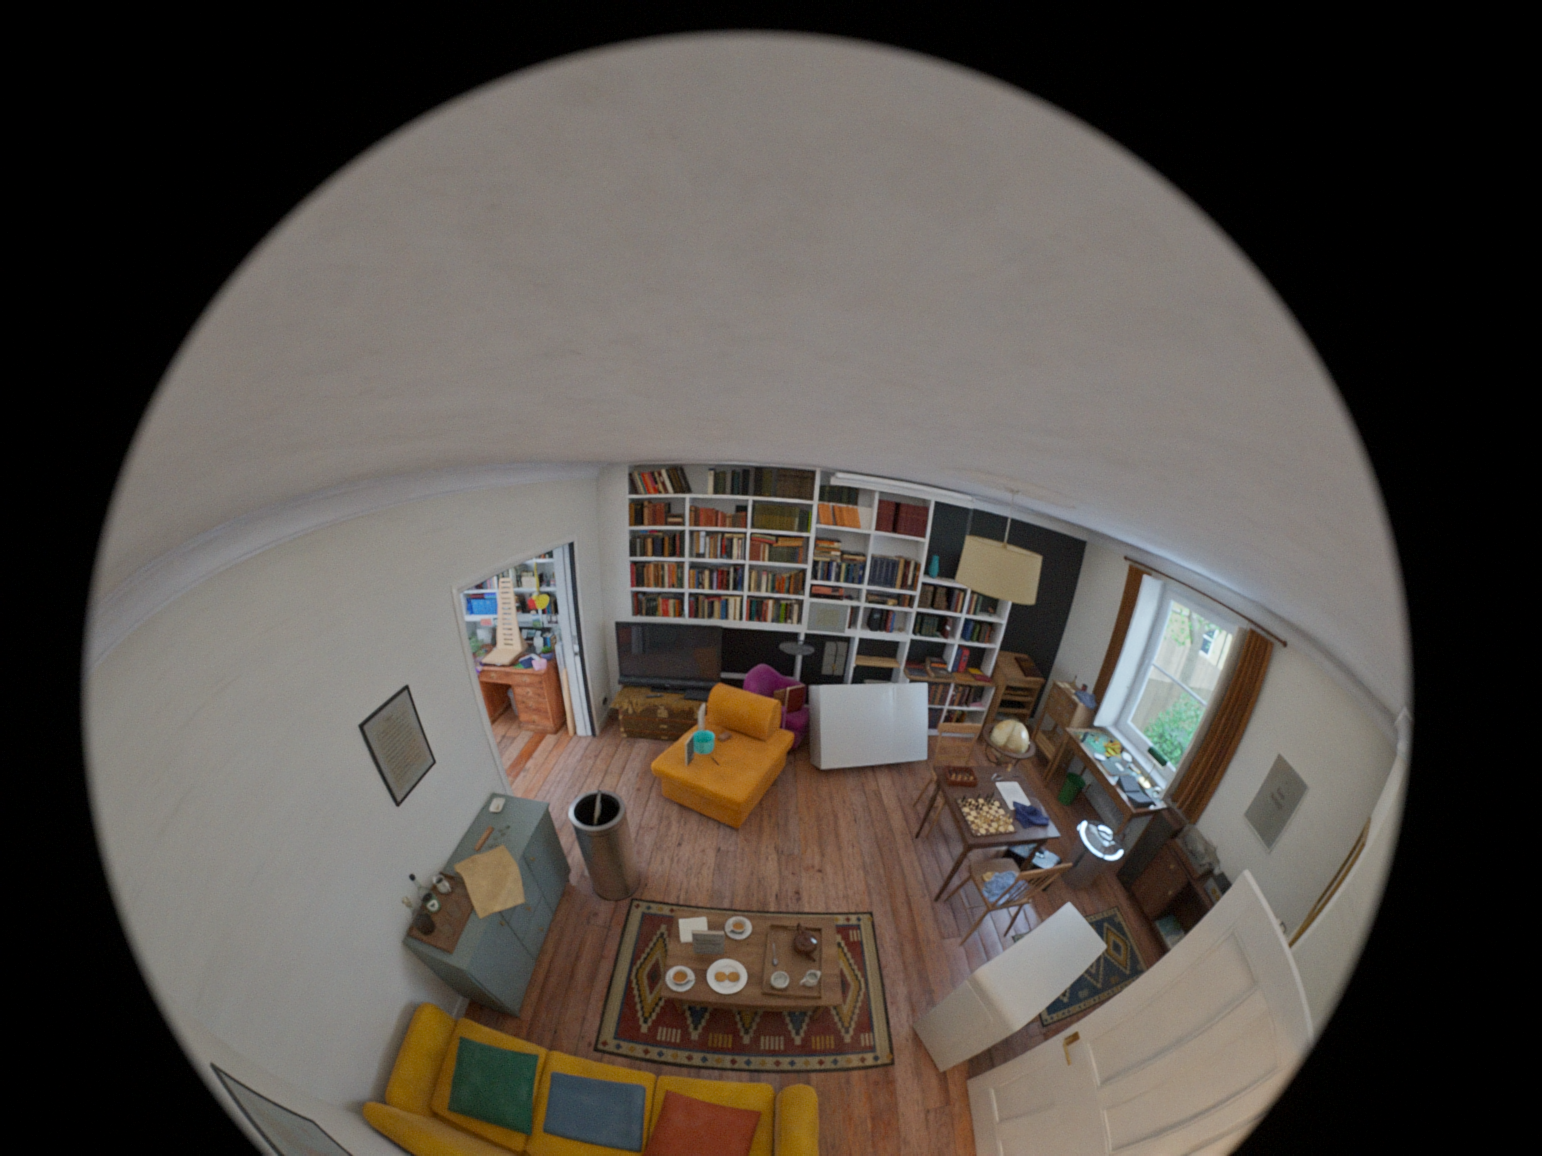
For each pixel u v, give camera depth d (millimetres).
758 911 2613
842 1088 1523
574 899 2555
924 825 3361
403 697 1500
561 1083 1171
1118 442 330
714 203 99
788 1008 1891
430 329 171
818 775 3936
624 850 2435
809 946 1859
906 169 54
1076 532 3573
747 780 3170
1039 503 2047
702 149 54
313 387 151
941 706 4386
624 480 3521
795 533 3736
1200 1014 383
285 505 619
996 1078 1212
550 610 4213
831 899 2717
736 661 4671
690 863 2956
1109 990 1670
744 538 3853
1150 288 51
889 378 411
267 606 692
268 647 720
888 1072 1582
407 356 202
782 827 3333
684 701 4071
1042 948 1421
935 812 3501
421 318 147
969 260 115
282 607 765
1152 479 406
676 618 4211
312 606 916
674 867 2911
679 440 1509
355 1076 621
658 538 3841
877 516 3614
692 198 94
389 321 127
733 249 149
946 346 261
